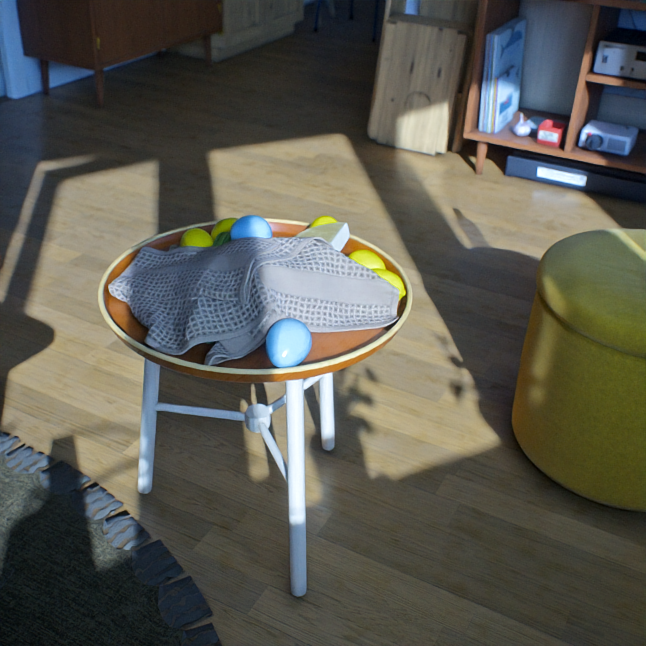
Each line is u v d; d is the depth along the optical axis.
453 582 1.358
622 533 1.467
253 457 1.598
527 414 1.561
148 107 3.389
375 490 1.533
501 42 2.712
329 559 1.389
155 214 2.518
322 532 1.440
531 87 3.035
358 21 4.911
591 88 2.710
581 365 1.401
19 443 1.607
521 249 2.412
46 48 3.297
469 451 1.638
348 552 1.403
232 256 1.186
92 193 2.632
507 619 1.300
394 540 1.430
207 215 2.527
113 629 1.252
